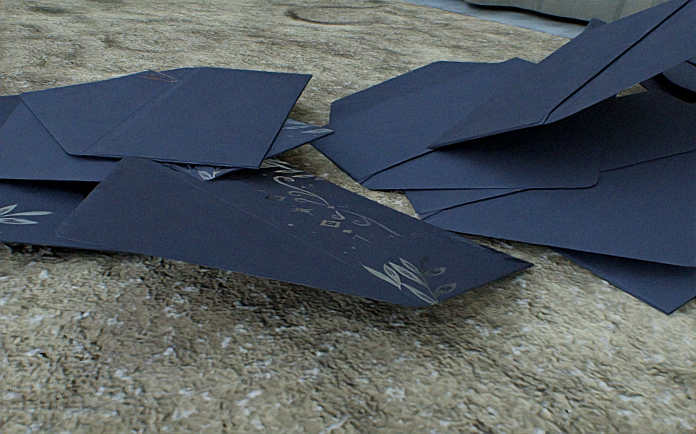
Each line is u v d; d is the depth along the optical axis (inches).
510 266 9.08
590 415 6.96
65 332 7.88
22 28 22.76
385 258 8.22
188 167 10.36
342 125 14.22
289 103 13.22
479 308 8.64
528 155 11.80
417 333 8.10
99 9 26.60
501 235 10.00
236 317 8.26
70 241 9.08
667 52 10.01
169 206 8.28
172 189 9.08
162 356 7.54
